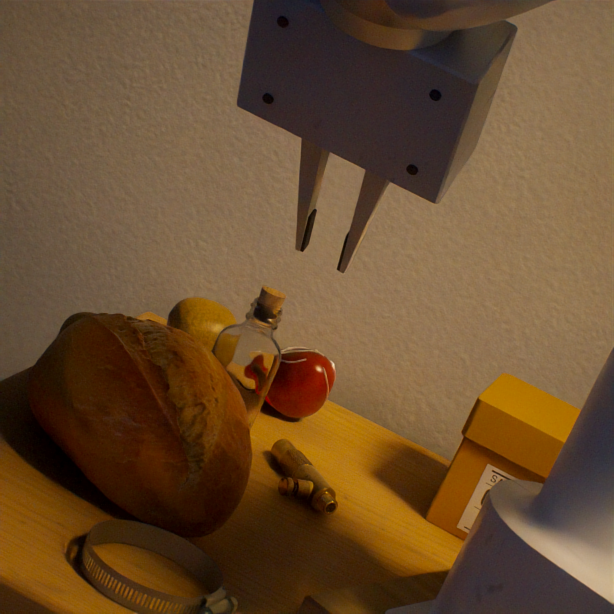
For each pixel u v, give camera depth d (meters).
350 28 0.722
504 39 0.743
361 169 1.068
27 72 1.115
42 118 1.118
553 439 0.896
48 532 0.706
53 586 0.660
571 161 1.034
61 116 1.114
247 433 0.771
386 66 0.740
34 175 1.126
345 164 1.070
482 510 0.730
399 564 0.845
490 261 1.057
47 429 0.786
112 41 1.096
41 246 1.133
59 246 1.130
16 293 1.144
